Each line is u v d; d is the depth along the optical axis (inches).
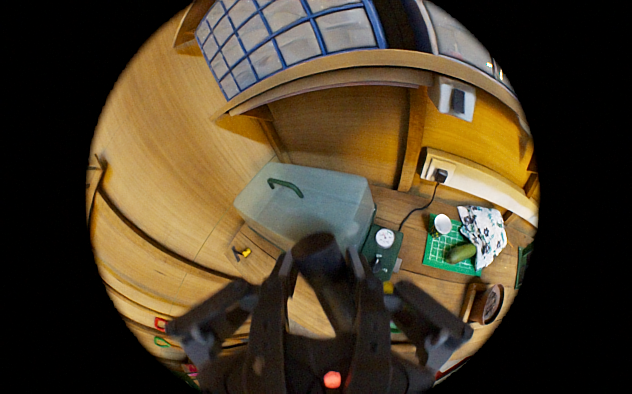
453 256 8.62
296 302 12.96
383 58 3.13
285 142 25.62
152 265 9.20
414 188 17.89
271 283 2.41
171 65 5.24
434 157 11.06
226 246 22.20
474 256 7.77
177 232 13.84
